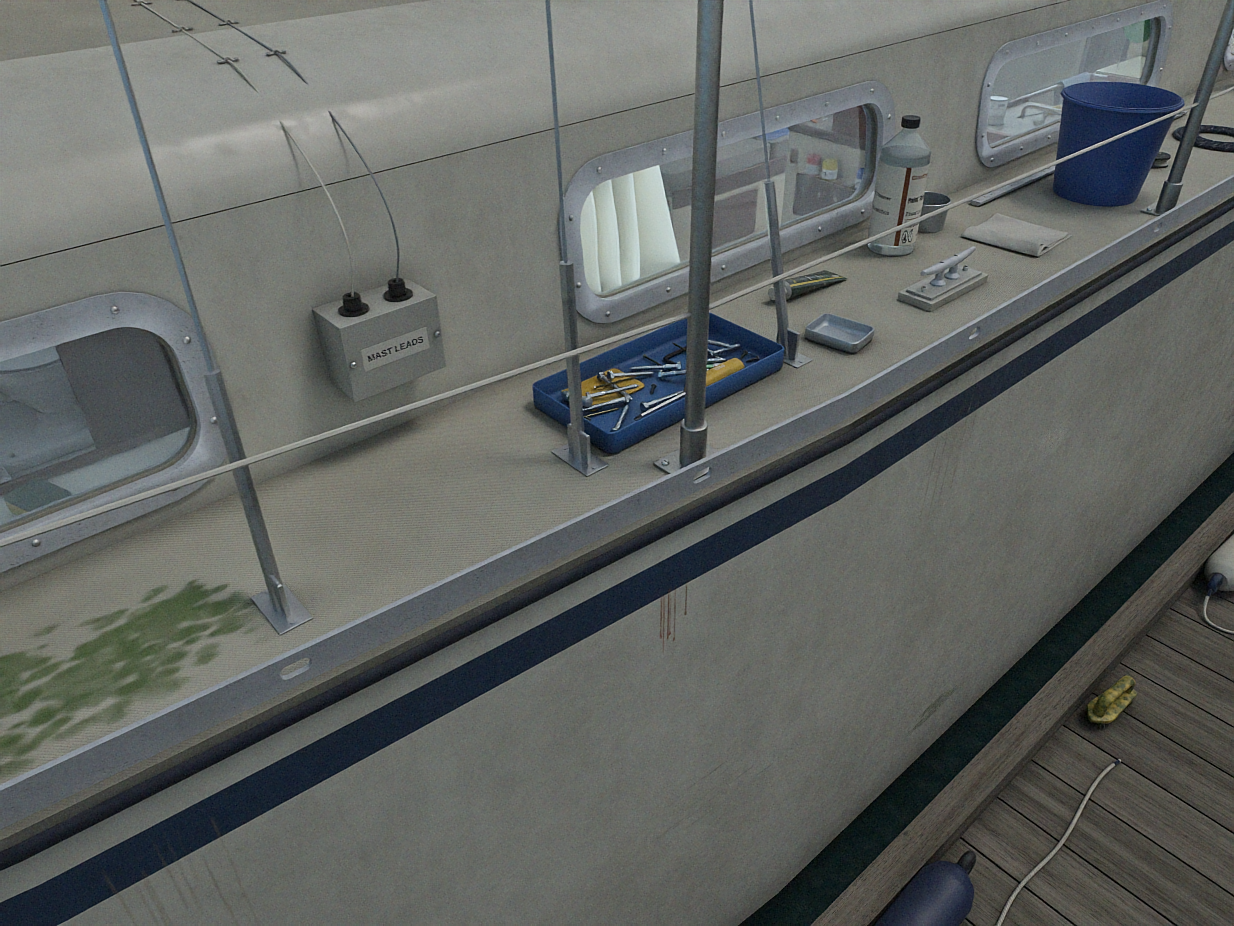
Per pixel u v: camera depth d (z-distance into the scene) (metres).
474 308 1.261
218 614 0.954
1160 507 2.759
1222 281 2.148
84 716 0.848
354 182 1.089
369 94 1.113
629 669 1.185
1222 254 2.054
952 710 2.187
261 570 1.009
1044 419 1.740
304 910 1.016
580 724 1.176
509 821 1.179
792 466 1.187
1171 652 2.354
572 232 1.322
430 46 1.210
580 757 1.211
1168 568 2.509
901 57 1.687
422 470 1.159
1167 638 2.394
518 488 1.125
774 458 1.171
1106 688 2.261
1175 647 2.368
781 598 1.340
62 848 0.786
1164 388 2.213
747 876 1.755
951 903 1.721
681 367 1.358
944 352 1.357
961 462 1.556
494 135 1.191
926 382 1.335
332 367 1.133
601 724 1.205
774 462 1.168
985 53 1.861
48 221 0.906
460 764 1.064
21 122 0.943
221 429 0.871
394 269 1.162
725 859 1.654
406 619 0.922
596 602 1.079
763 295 1.561
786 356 1.381
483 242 1.234
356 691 0.904
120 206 0.942
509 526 1.066
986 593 1.968
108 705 0.859
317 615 0.952
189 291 0.821
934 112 1.814
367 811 1.004
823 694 1.591
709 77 0.888
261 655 0.907
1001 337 1.444
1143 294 1.811
